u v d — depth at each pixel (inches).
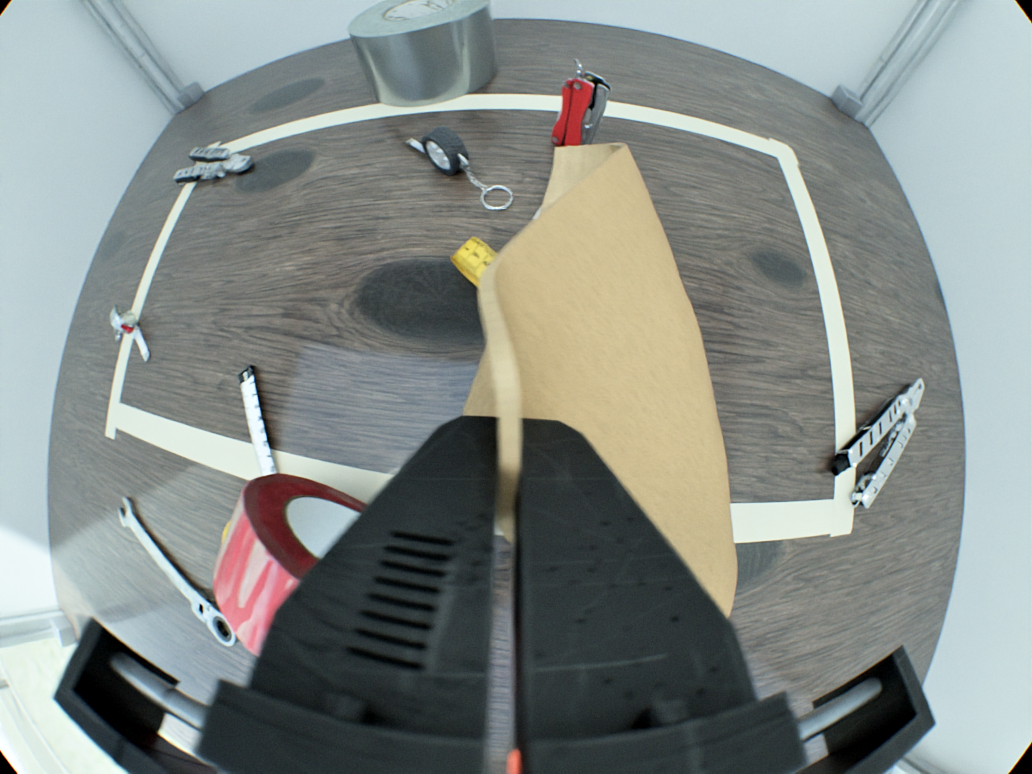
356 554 2.09
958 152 5.88
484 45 10.23
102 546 8.33
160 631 7.62
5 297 5.55
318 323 9.90
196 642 7.65
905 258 9.94
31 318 7.86
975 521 6.27
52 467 9.20
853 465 7.69
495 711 7.37
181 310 10.41
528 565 2.15
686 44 13.11
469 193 10.66
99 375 10.13
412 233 10.41
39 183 5.89
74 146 7.47
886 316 9.35
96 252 12.21
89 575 7.93
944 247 8.83
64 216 8.79
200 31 9.85
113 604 7.70
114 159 11.28
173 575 7.95
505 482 3.24
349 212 10.75
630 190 6.13
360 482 8.88
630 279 5.74
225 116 13.44
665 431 5.76
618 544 2.32
